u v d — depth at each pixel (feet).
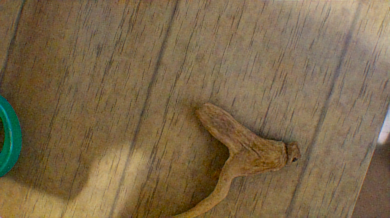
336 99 0.878
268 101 0.907
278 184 0.903
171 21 0.952
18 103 1.033
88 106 0.994
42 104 1.019
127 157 0.974
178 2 0.949
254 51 0.913
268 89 0.907
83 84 0.997
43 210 1.019
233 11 0.923
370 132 0.864
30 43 1.026
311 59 0.889
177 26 0.949
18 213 1.033
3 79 1.042
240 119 0.920
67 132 1.006
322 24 0.884
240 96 0.920
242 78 0.919
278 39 0.903
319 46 0.885
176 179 0.950
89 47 0.994
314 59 0.887
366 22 0.866
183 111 0.946
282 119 0.901
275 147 0.859
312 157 0.888
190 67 0.943
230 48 0.924
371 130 0.864
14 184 1.035
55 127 1.012
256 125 0.912
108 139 0.984
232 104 0.923
